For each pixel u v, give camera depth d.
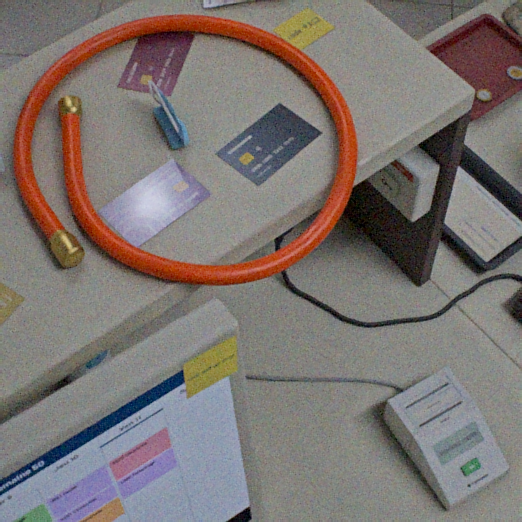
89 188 0.901
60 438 0.682
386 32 1.009
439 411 1.097
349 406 1.157
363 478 1.109
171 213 0.885
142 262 0.838
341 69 0.980
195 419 0.775
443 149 1.037
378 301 1.234
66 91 0.965
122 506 0.796
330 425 1.145
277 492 1.101
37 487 0.704
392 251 1.251
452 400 1.104
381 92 0.964
